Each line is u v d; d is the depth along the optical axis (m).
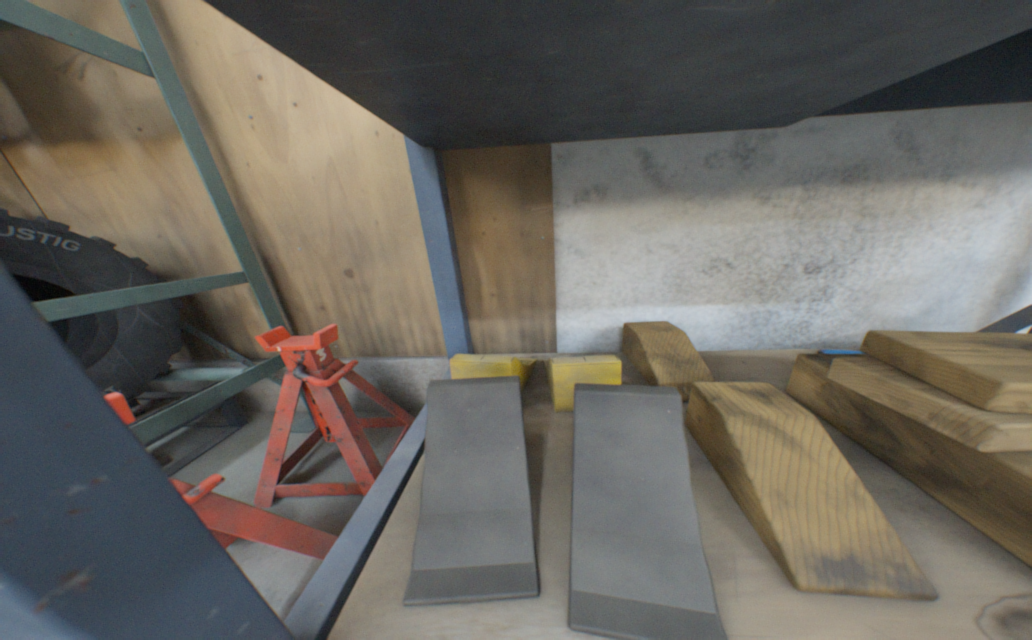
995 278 0.616
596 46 0.236
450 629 0.218
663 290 0.667
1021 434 0.247
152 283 0.570
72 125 0.591
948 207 0.569
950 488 0.283
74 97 0.571
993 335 0.339
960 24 0.230
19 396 0.096
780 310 0.670
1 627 0.103
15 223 0.425
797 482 0.273
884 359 0.350
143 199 0.643
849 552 0.236
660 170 0.571
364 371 0.775
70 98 0.572
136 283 0.548
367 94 0.298
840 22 0.220
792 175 0.562
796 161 0.553
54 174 0.632
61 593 0.102
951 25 0.230
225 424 0.797
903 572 0.225
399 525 0.297
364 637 0.215
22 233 0.429
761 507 0.264
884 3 0.202
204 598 0.144
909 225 0.585
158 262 0.701
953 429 0.271
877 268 0.621
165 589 0.129
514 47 0.232
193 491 0.306
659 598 0.223
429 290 0.690
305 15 0.188
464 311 0.632
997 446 0.252
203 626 0.143
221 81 0.547
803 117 0.434
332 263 0.677
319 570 0.260
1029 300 0.630
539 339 0.723
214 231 0.662
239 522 0.339
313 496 0.568
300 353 0.520
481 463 0.307
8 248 0.422
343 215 0.632
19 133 0.603
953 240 0.591
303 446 0.657
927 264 0.612
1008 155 0.531
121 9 0.512
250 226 0.653
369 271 0.679
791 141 0.541
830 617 0.214
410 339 0.746
